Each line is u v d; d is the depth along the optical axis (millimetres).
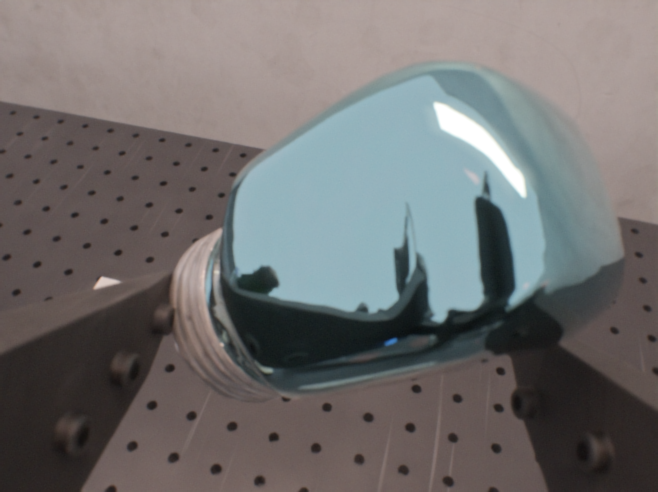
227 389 109
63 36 616
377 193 73
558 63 515
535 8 483
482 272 64
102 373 88
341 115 78
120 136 494
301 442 319
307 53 566
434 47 531
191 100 643
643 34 478
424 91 71
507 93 69
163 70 621
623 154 569
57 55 637
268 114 634
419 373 74
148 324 102
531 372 104
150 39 594
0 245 407
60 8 590
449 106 69
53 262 398
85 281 388
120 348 92
